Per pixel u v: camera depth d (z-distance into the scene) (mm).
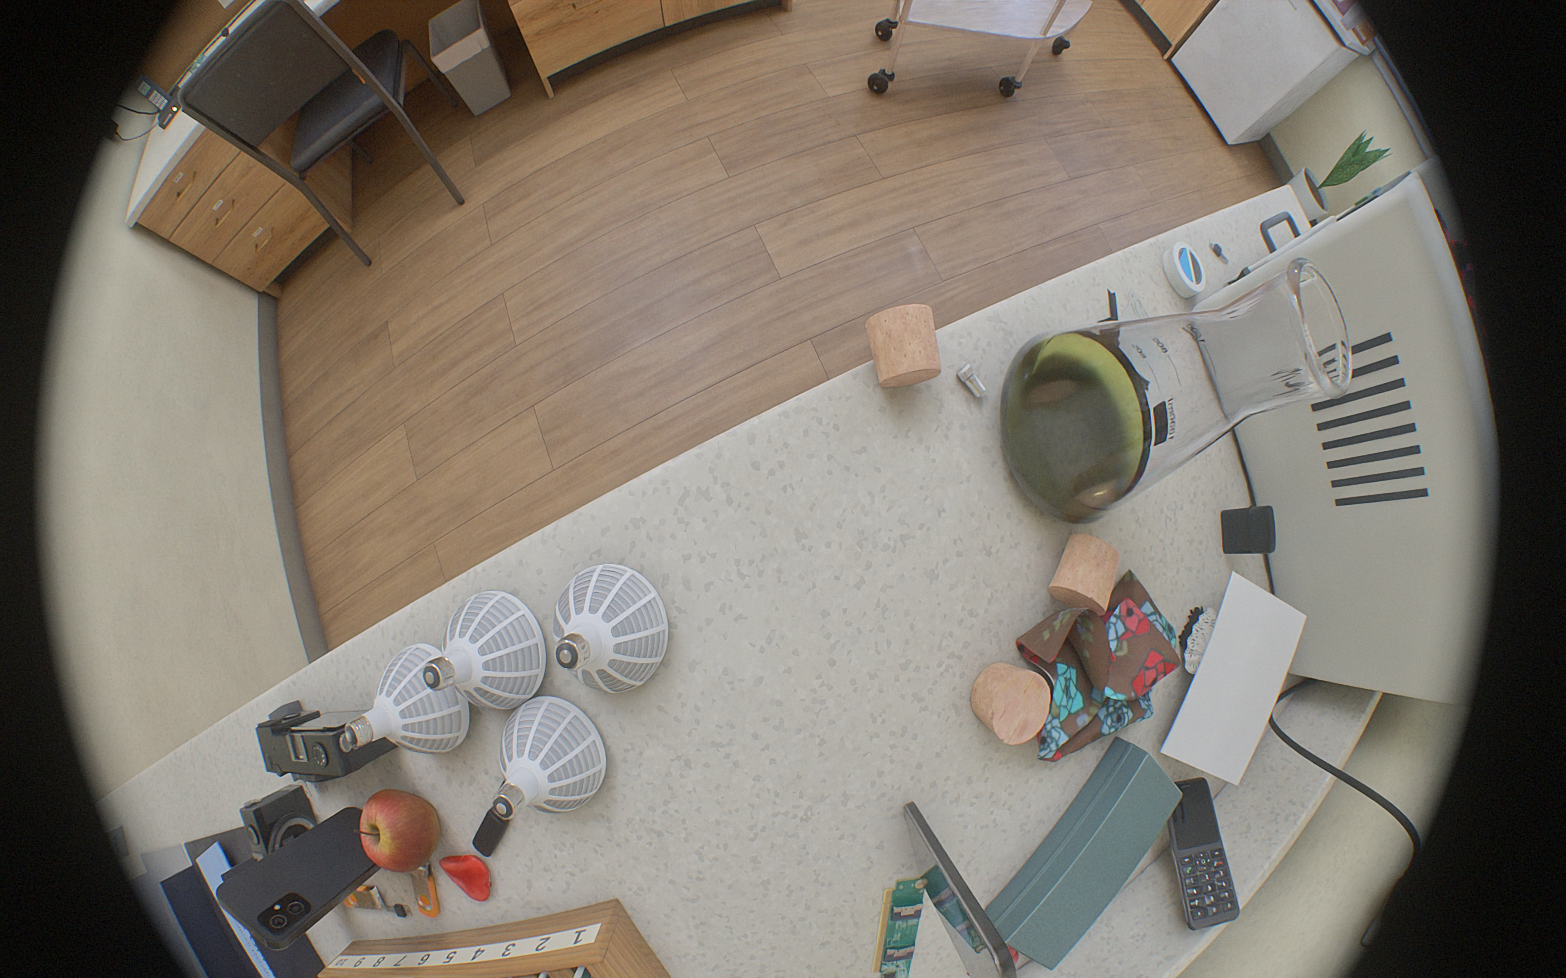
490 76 1194
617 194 1286
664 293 1258
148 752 398
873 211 1302
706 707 296
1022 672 266
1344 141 977
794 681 300
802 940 279
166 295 685
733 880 284
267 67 508
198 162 600
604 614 251
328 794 273
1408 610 155
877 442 316
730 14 1365
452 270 1252
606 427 1218
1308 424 236
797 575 306
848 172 1314
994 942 146
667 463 312
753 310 1259
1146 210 1362
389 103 852
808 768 294
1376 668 187
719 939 278
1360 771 191
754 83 1344
